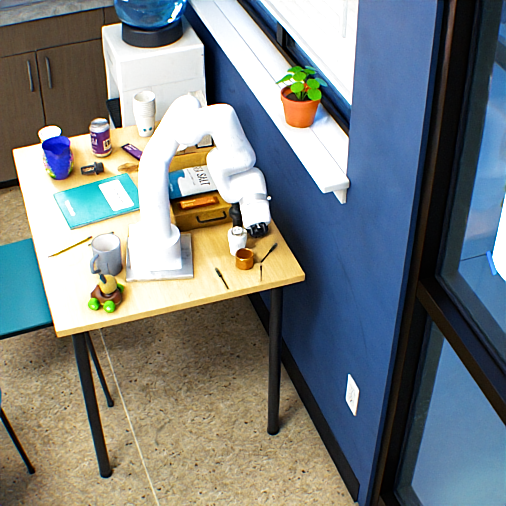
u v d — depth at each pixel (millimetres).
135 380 3195
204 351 3311
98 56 3724
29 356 3271
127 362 3261
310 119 2474
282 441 2996
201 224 2665
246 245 2619
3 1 3832
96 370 2984
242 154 2322
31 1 3883
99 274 2505
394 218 2092
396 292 2173
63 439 2979
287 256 2584
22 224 3869
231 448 2970
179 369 3241
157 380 3198
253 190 2382
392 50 1901
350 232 2380
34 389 3148
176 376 3214
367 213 2241
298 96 2469
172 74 3184
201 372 3231
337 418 2823
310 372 2997
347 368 2633
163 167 2419
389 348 2290
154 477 2871
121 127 3302
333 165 2351
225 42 2884
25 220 3891
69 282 2488
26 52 3596
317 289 2743
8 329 2730
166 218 2445
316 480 2872
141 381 3192
